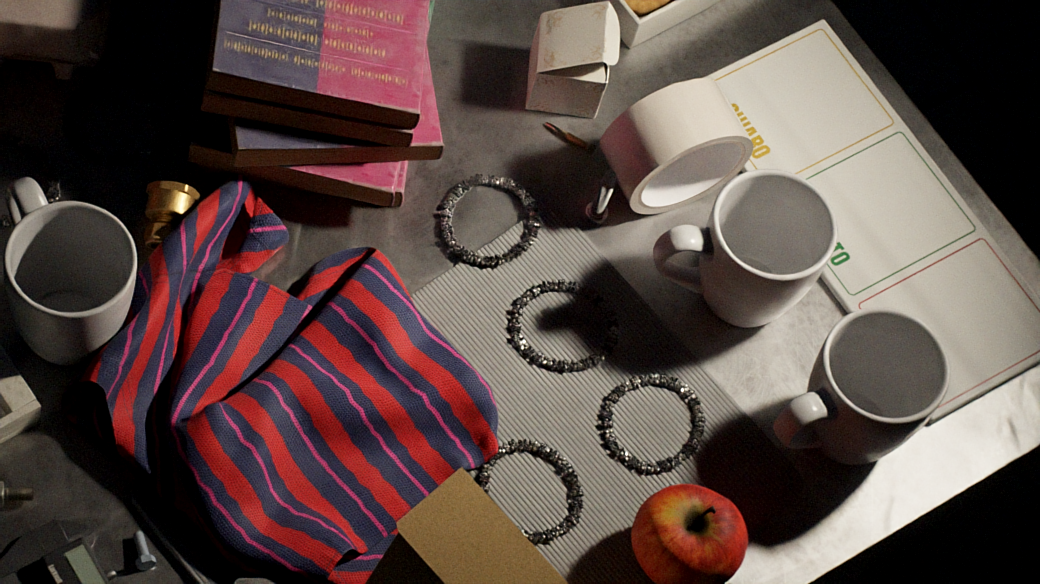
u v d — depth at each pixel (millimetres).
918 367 1910
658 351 1962
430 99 1963
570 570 1878
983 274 2017
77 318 1815
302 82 1892
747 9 2110
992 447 1963
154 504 1865
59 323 1820
